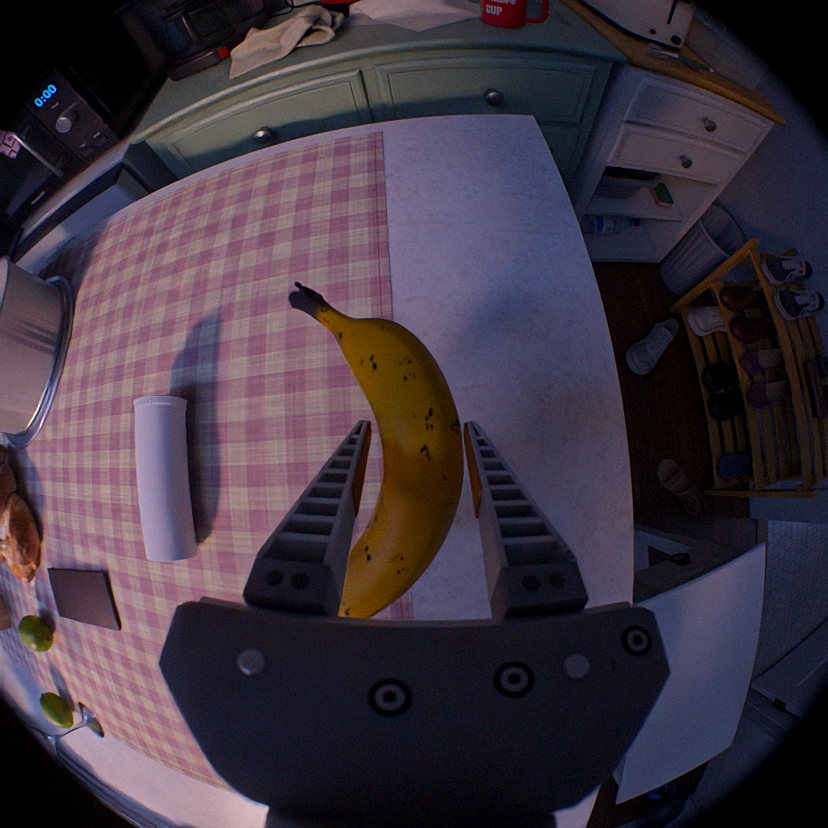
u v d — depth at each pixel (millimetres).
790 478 732
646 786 356
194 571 275
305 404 289
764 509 880
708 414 977
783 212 596
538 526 102
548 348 279
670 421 1066
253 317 307
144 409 249
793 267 545
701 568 482
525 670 58
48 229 419
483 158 316
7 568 303
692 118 424
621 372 1110
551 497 261
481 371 281
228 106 418
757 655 832
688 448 1043
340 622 77
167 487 247
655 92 392
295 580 81
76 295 352
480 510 120
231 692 51
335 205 319
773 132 466
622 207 863
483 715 50
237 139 491
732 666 393
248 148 521
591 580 247
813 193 429
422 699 54
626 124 501
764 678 753
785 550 906
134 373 314
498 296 290
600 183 807
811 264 550
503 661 60
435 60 392
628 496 254
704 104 373
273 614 77
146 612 273
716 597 431
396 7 360
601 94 435
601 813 765
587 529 254
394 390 145
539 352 279
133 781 228
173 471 255
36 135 255
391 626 76
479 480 122
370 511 271
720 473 925
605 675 54
